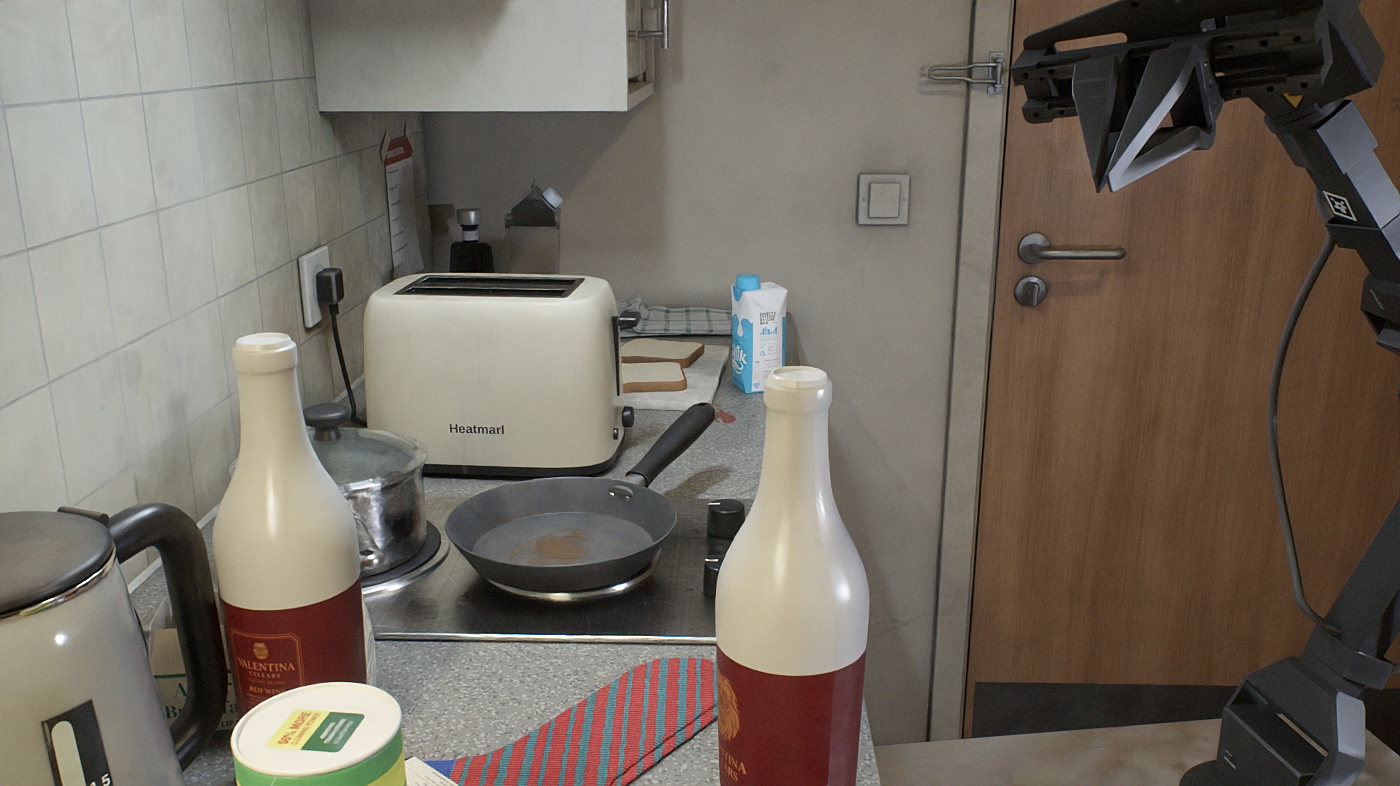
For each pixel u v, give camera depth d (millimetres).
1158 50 573
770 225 1971
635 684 845
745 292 1511
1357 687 814
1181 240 1955
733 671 622
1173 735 1093
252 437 670
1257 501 2081
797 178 1947
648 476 1127
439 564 1035
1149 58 601
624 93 1432
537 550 1033
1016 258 1973
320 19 1419
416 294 1234
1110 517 2099
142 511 630
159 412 1053
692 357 1646
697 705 818
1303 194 1927
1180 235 1953
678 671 862
